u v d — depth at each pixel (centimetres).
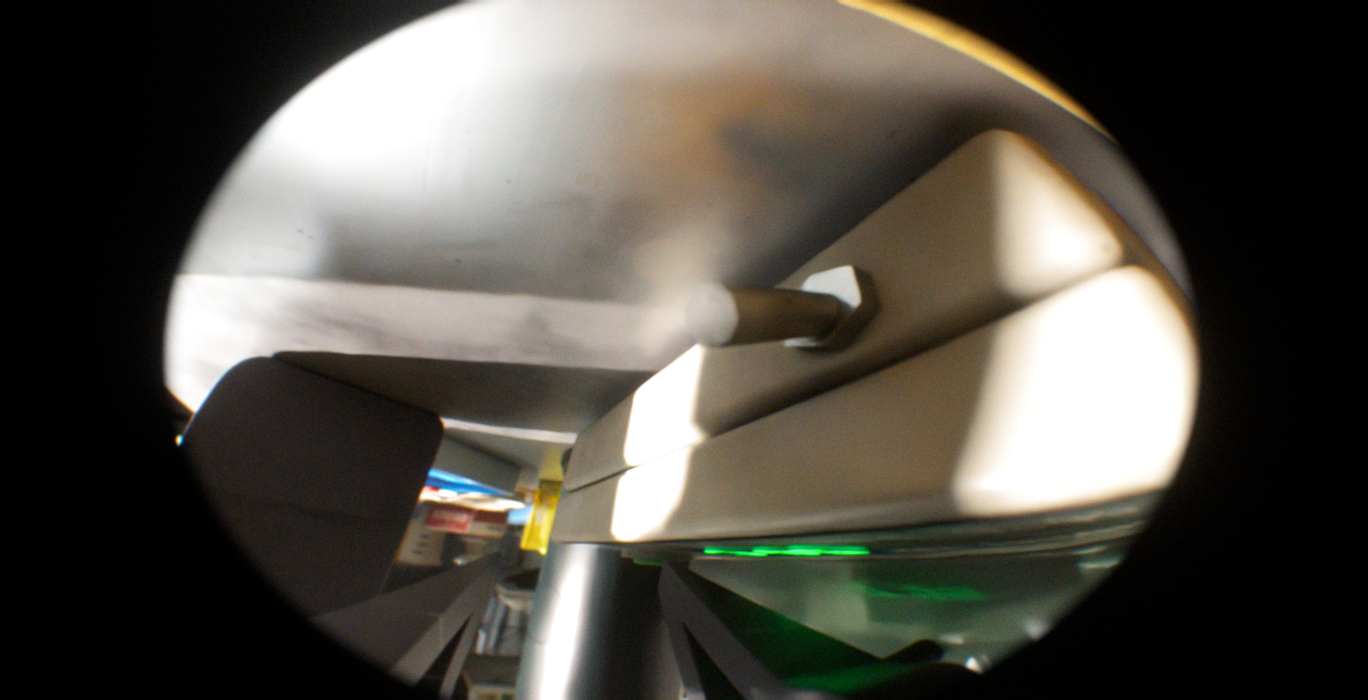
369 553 18.0
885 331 6.3
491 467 32.2
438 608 6.3
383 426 20.8
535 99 6.8
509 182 8.6
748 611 7.5
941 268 5.7
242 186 8.5
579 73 6.4
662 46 5.9
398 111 7.0
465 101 6.8
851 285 6.7
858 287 6.6
